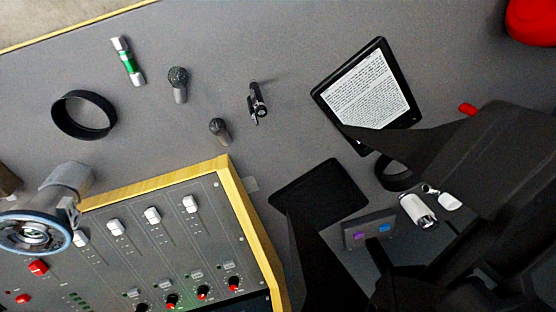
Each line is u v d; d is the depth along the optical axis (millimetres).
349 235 517
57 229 257
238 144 353
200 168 349
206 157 358
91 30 240
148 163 348
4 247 259
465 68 335
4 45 860
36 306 409
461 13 288
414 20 284
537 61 347
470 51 320
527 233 69
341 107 333
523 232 70
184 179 341
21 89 262
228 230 380
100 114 293
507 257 72
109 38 246
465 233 79
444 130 73
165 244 380
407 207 467
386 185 436
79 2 820
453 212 572
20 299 391
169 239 377
